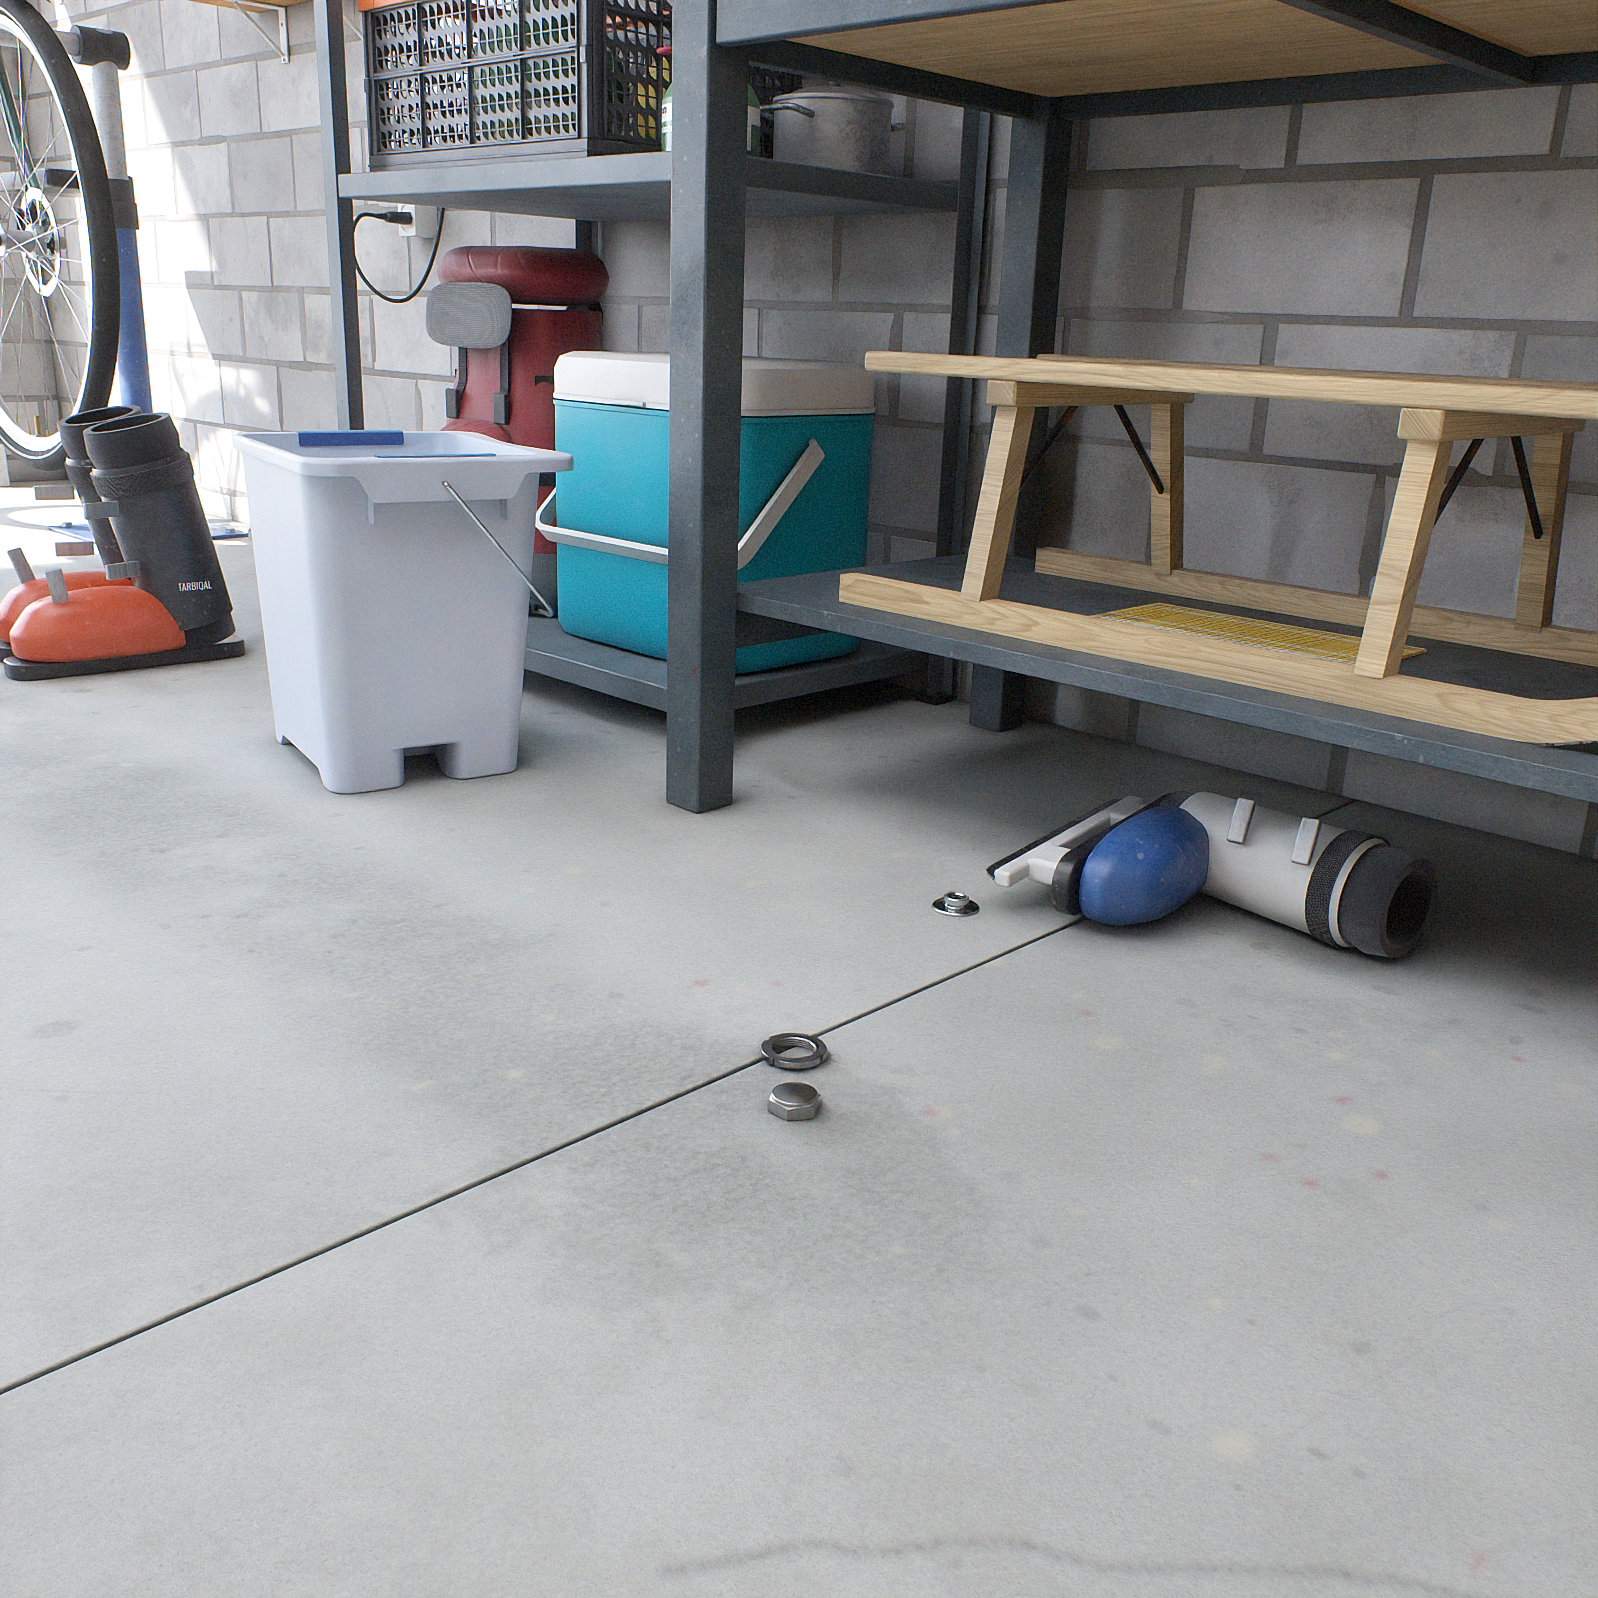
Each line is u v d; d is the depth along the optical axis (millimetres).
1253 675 1164
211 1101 939
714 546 1443
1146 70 1417
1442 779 1574
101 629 1954
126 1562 595
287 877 1307
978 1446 674
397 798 1527
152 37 3207
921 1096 978
